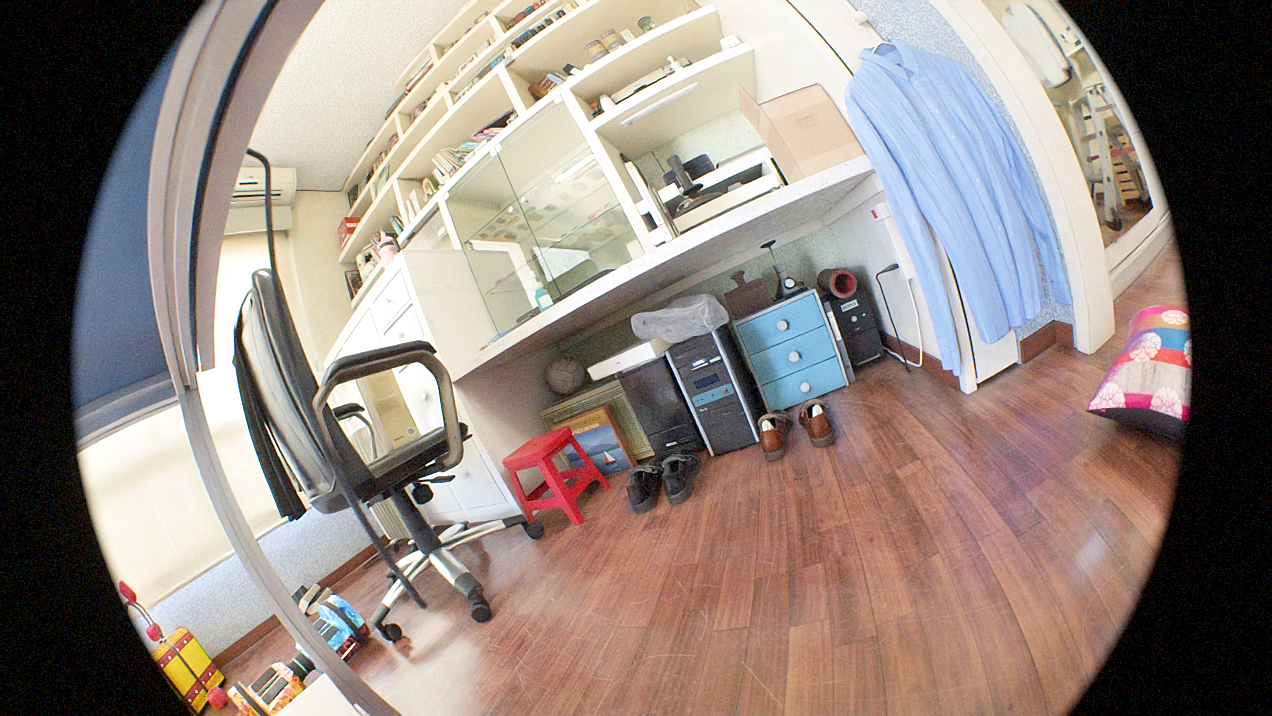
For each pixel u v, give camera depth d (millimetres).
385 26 1089
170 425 566
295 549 1068
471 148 1388
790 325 1113
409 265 1165
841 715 205
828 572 450
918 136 477
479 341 1396
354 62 1160
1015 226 405
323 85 1113
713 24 934
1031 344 484
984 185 432
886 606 320
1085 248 252
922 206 533
